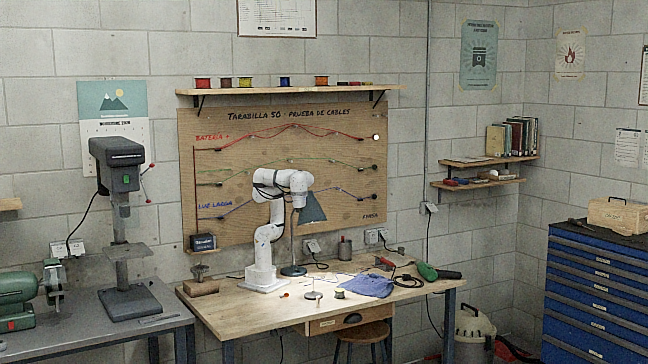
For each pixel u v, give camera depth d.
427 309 3.639
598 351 3.091
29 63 2.559
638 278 2.833
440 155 3.728
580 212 3.699
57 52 2.604
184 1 2.832
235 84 3.016
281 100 3.151
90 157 2.728
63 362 2.817
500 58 3.845
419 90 3.574
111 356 2.922
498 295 4.171
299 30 3.135
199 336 3.131
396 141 3.550
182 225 2.976
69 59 2.631
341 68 3.295
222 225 3.072
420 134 3.628
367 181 3.464
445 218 3.827
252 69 3.047
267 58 3.077
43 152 2.638
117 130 2.767
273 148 3.144
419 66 3.547
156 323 2.412
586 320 3.136
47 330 2.353
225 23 2.943
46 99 2.611
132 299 2.584
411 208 3.681
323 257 3.427
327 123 3.278
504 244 4.123
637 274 2.860
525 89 3.977
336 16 3.231
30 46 2.551
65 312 2.527
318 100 3.257
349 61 3.313
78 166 2.717
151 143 2.859
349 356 3.108
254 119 3.068
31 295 2.375
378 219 3.543
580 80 3.610
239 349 3.256
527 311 4.144
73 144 2.692
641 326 2.866
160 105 2.852
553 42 3.752
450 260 3.903
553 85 3.782
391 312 2.938
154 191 2.901
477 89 3.791
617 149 3.440
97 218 2.791
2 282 2.319
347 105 3.322
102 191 2.658
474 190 3.911
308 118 3.217
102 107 2.720
